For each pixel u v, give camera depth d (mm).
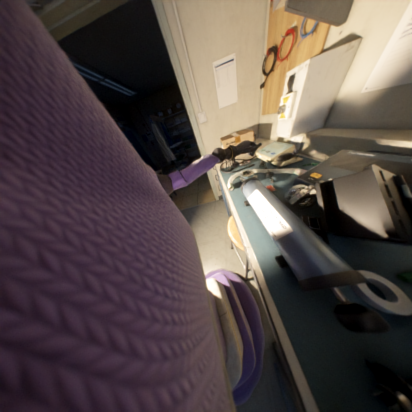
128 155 101
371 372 122
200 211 1715
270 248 255
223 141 827
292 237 187
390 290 153
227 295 509
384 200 152
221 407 69
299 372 135
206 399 58
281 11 559
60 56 67
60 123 62
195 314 86
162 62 2292
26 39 53
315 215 287
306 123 501
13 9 51
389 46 302
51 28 648
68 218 57
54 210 55
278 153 559
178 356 54
